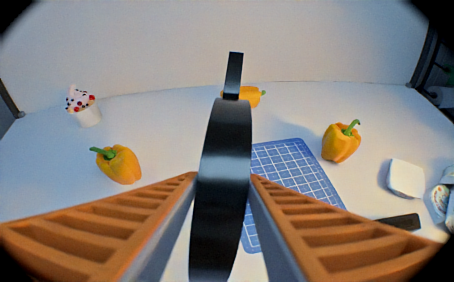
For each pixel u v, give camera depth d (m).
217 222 0.079
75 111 0.553
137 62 0.662
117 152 0.405
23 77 0.581
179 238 0.363
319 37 0.646
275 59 0.719
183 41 0.625
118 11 0.492
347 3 0.516
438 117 0.646
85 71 0.645
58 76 0.630
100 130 0.605
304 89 0.758
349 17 0.567
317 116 0.632
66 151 0.539
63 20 0.458
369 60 0.731
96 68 0.646
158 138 0.571
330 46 0.678
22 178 0.454
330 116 0.632
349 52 0.700
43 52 0.530
